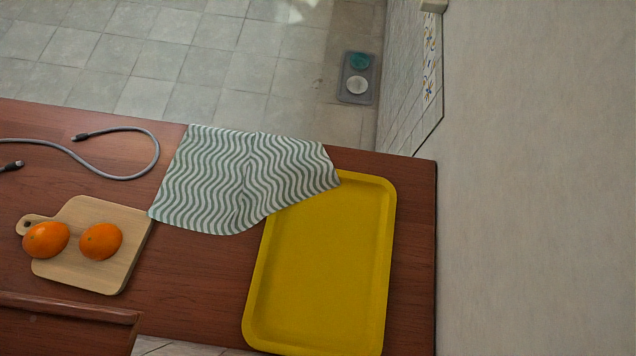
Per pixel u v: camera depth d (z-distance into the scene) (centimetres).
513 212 38.9
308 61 189.8
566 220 30.3
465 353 45.5
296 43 194.7
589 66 30.3
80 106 171.8
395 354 54.6
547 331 30.7
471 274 47.1
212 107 175.1
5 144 66.1
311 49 193.4
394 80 137.7
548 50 36.7
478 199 48.3
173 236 60.5
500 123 45.0
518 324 35.0
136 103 174.0
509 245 38.7
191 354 46.6
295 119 174.4
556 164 32.7
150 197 63.2
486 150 48.0
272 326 55.1
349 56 192.1
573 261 28.8
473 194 50.2
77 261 56.6
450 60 70.2
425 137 79.2
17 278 56.6
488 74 50.9
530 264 34.4
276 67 187.1
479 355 41.8
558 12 35.9
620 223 24.8
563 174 31.5
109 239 56.0
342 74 186.1
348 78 185.9
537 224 34.3
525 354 33.2
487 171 46.8
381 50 195.5
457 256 52.7
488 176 46.3
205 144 67.8
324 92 181.9
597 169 27.7
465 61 61.4
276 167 65.0
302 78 184.9
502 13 49.1
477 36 57.4
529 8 41.9
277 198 61.9
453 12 72.8
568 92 32.5
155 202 62.5
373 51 194.9
